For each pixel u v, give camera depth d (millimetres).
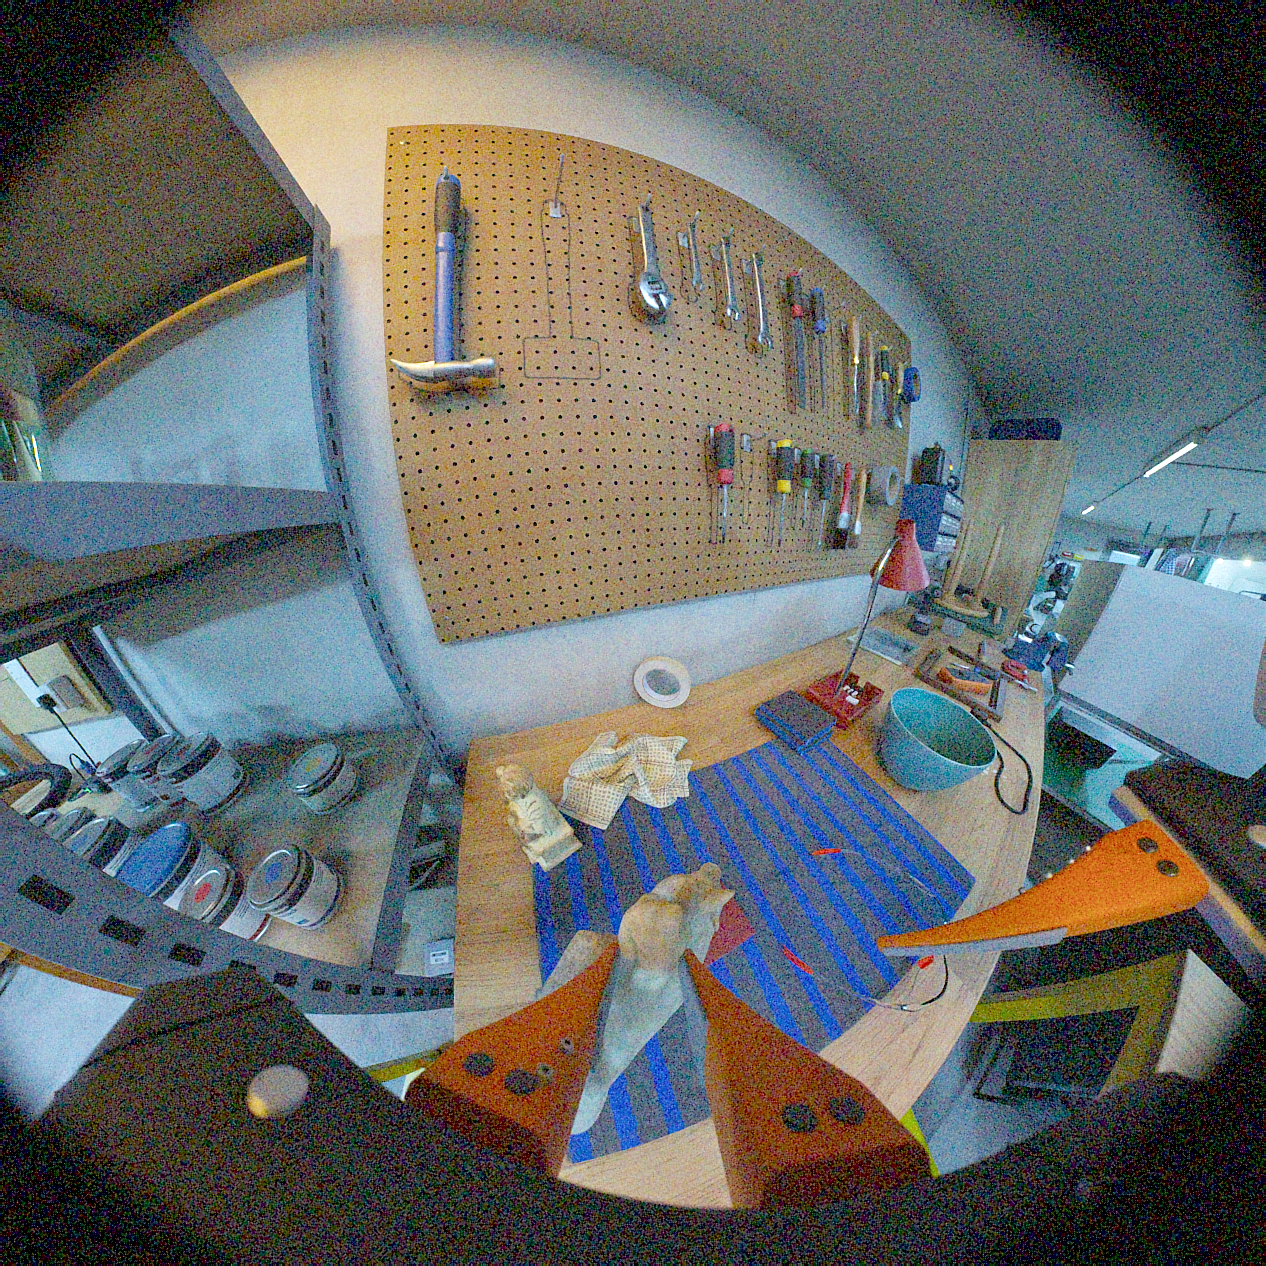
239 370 126
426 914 373
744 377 332
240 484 193
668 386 317
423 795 332
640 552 421
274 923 102
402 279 153
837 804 273
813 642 732
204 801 160
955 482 541
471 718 482
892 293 284
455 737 489
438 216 107
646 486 378
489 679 460
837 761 337
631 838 295
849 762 328
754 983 124
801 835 252
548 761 429
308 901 119
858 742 361
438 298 166
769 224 185
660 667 497
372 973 102
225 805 188
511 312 219
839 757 343
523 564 376
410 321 186
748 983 125
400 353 202
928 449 493
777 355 321
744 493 427
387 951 132
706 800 333
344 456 248
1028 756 179
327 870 159
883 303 300
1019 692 299
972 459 721
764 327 271
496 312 214
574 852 281
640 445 349
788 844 246
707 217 178
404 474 274
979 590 624
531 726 530
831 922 150
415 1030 282
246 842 161
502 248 167
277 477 217
